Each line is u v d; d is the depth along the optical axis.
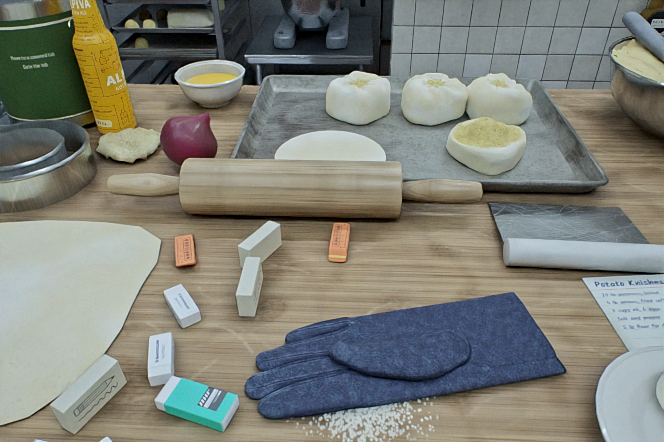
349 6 2.843
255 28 2.937
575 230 0.559
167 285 0.508
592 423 0.386
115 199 0.629
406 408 0.397
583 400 0.401
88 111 0.768
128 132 0.748
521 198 0.624
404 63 2.135
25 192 0.598
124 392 0.410
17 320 0.467
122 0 2.219
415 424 0.386
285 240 0.563
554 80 2.148
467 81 0.870
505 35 2.050
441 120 0.770
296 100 0.854
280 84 0.886
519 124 0.770
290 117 0.803
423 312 0.464
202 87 0.785
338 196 0.555
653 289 0.497
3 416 0.389
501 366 0.416
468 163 0.674
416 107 0.760
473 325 0.451
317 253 0.545
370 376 0.410
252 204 0.564
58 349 0.440
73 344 0.444
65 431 0.384
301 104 0.841
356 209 0.563
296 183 0.555
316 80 0.881
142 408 0.399
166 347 0.429
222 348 0.445
